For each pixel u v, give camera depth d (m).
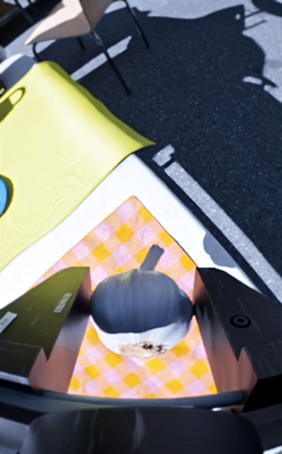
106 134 0.245
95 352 0.216
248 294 0.100
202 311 0.109
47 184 0.255
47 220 0.247
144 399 0.055
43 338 0.072
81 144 0.253
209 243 0.216
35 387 0.050
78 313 0.102
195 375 0.196
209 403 0.053
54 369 0.066
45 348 0.067
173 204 0.227
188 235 0.220
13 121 0.284
